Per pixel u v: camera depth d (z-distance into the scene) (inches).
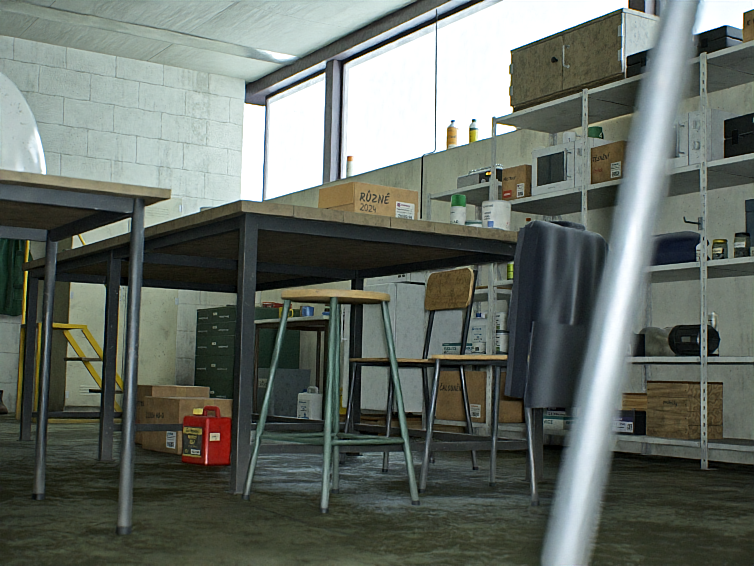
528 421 129.93
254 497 129.29
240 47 369.95
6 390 358.13
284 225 138.70
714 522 116.41
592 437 25.93
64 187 95.25
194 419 173.90
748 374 206.57
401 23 327.63
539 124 247.77
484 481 156.80
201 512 114.21
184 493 131.72
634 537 103.60
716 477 173.34
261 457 191.61
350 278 203.66
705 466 189.07
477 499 133.06
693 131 199.57
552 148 232.64
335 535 100.11
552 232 131.61
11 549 87.98
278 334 128.48
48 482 140.58
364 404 275.49
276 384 335.43
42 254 367.17
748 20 191.31
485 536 101.83
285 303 128.77
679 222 223.75
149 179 389.10
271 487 141.20
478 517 115.73
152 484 141.28
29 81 368.45
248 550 90.39
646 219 25.99
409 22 325.68
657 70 26.13
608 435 26.00
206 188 400.67
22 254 358.32
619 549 95.90
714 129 197.86
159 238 161.39
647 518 118.44
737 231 211.05
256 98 419.97
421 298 274.60
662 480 165.56
